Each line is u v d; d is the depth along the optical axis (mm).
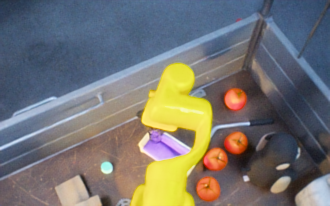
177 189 772
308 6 2485
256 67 1536
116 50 2339
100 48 2347
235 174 1411
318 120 1291
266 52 1417
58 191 1365
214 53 1402
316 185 1201
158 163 792
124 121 1506
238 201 1365
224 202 1364
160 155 1397
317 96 1240
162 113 845
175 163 788
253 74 1585
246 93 1567
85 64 2294
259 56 1477
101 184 1398
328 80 2228
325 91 1204
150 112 857
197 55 1348
